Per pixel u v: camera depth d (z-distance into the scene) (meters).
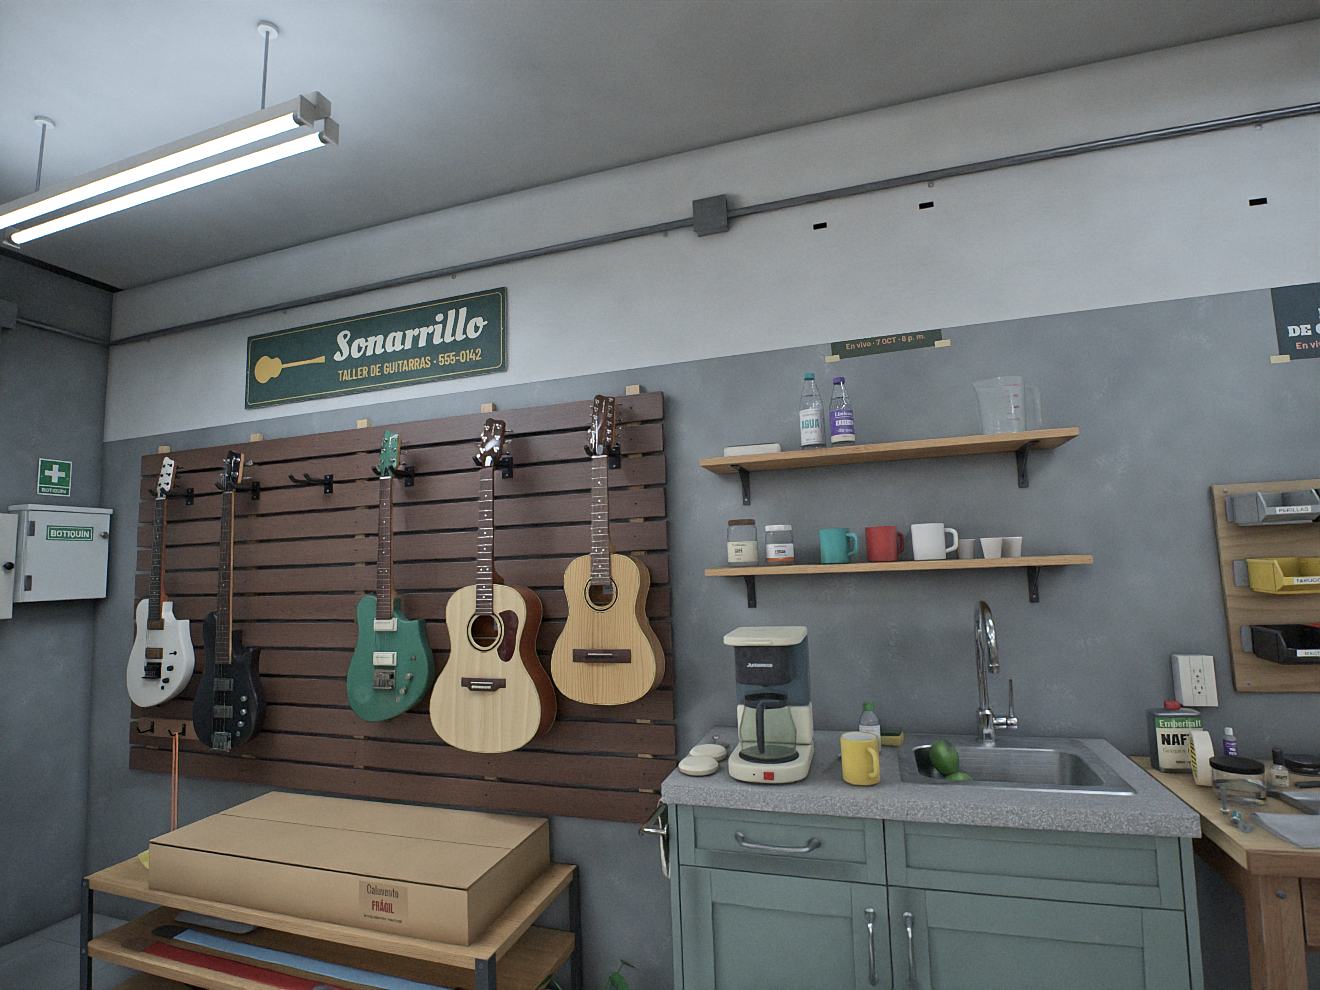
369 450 2.319
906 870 1.277
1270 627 1.473
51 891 2.503
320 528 2.346
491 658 1.915
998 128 1.791
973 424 1.742
